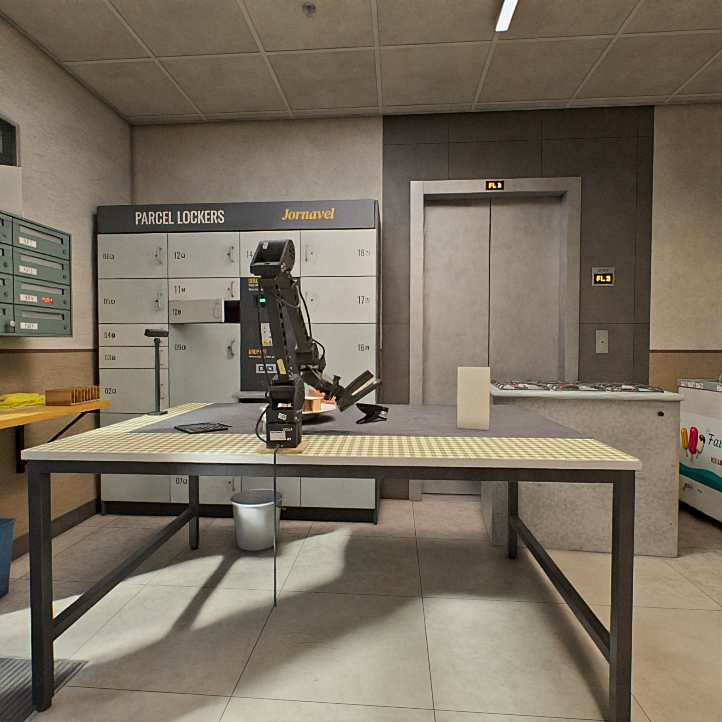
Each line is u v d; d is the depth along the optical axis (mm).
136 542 2460
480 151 3050
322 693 1391
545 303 3167
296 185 3155
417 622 1751
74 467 1290
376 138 3103
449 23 2220
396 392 3141
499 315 3194
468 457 1221
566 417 2356
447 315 3223
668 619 1773
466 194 3088
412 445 1369
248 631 1693
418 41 2351
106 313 2786
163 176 3228
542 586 2016
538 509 2391
